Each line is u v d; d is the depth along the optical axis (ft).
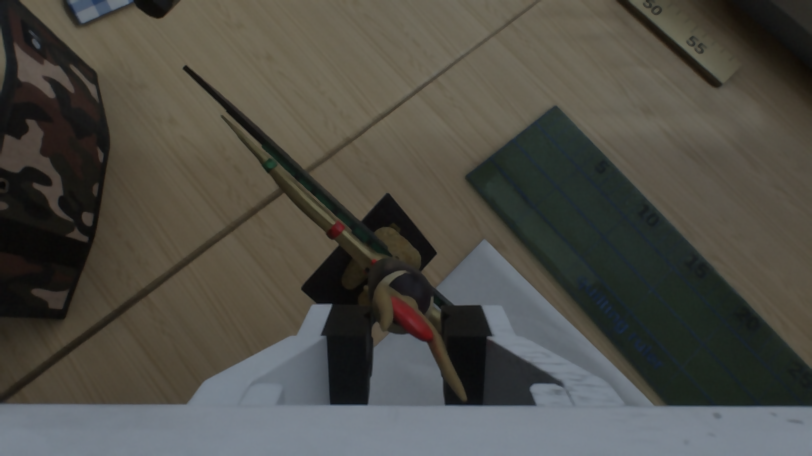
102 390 0.853
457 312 0.316
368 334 0.301
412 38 1.130
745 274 1.032
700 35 1.190
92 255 0.919
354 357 0.287
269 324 0.912
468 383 0.292
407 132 1.057
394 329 0.329
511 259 0.994
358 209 0.995
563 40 1.168
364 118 1.057
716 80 1.160
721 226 1.060
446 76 1.108
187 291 0.916
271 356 0.254
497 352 0.273
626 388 0.936
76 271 0.890
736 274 1.030
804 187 1.109
